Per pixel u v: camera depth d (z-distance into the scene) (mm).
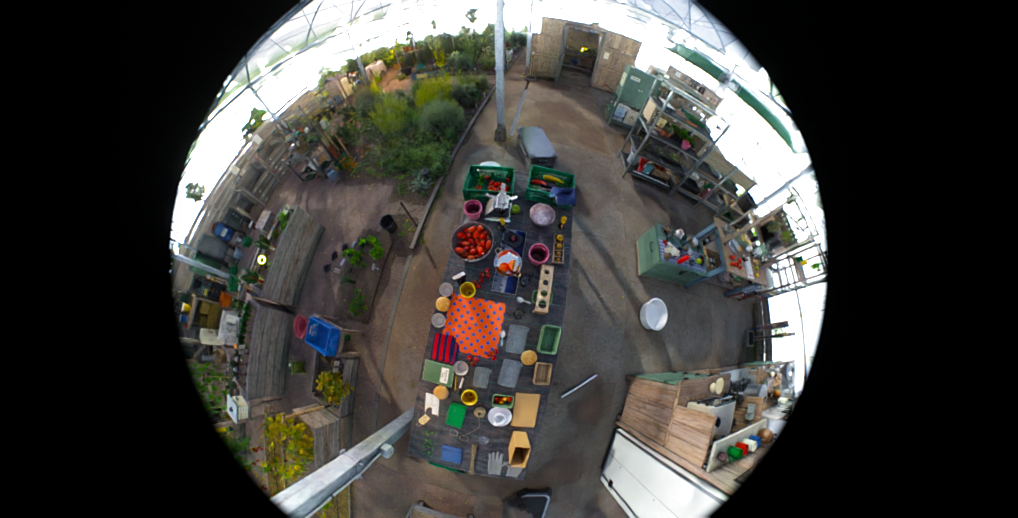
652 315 2062
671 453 721
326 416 1300
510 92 3886
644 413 1261
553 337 1247
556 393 1826
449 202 2636
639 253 2240
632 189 2751
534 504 1173
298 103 3159
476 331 1337
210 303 1645
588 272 2282
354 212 2655
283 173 3322
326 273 2309
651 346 1931
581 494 1267
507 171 1664
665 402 1075
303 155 2289
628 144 3212
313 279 2276
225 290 2150
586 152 3021
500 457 995
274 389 1420
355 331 1867
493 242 1559
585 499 1224
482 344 1307
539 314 1373
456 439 1055
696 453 531
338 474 381
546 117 3411
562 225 1527
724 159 1539
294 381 1701
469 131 3213
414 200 2667
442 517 1038
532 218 1613
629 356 1915
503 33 1350
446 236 2460
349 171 3027
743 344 1715
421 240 2445
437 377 1210
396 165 2809
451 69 4849
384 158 3055
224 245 2059
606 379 1843
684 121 1495
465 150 3012
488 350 1293
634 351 1931
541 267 1381
